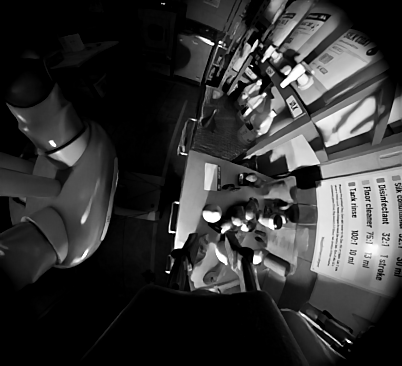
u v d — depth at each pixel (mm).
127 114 1030
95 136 158
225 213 329
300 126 149
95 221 149
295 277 243
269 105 517
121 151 962
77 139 116
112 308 529
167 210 1063
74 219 119
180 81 1453
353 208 120
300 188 351
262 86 612
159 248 955
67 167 120
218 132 606
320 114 101
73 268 481
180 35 602
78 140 119
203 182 319
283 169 426
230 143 576
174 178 1146
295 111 153
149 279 829
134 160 1010
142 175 886
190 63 1076
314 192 281
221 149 548
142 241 906
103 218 173
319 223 232
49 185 82
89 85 359
